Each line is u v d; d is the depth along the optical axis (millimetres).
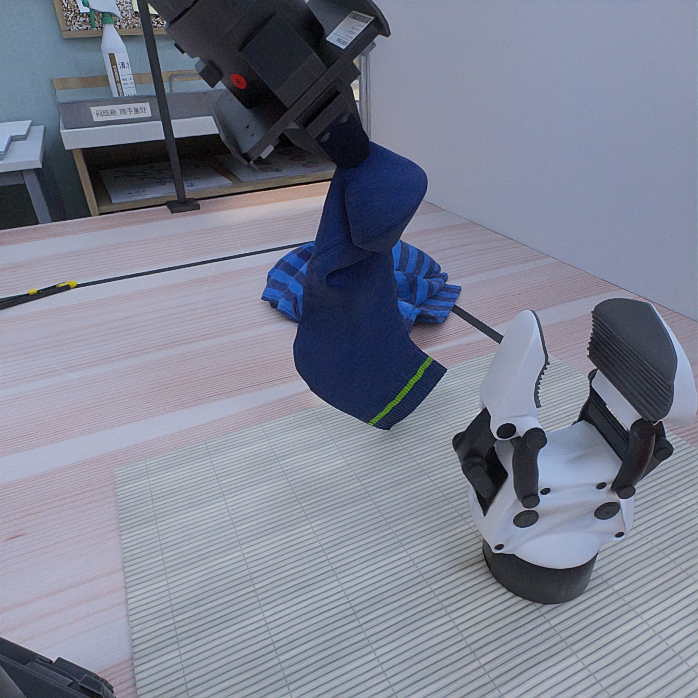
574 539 298
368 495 395
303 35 248
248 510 387
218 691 280
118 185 1401
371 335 392
